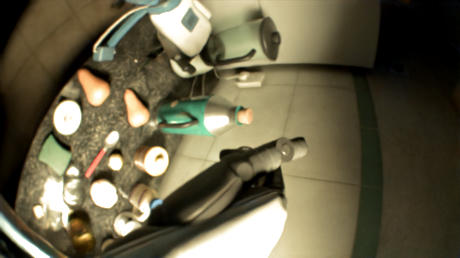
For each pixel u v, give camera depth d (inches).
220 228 3.24
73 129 7.54
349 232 12.57
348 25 15.72
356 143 16.70
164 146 20.92
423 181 11.90
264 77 26.89
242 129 22.28
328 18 15.99
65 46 10.89
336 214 13.81
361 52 18.70
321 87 22.57
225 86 29.44
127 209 15.38
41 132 4.40
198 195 3.43
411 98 17.24
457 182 9.47
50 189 5.56
